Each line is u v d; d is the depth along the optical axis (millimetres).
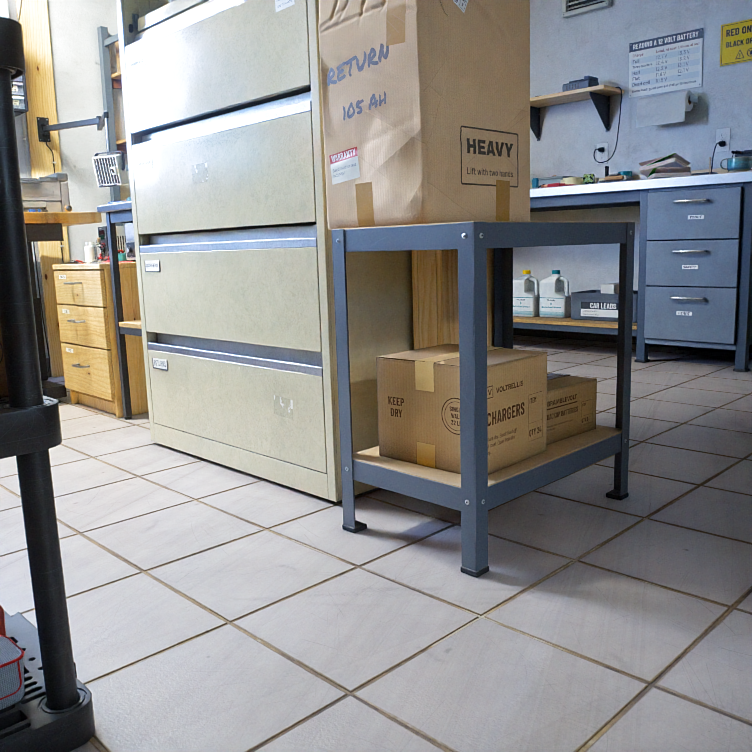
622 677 1072
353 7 1441
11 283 854
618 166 4337
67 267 2967
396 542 1594
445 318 1860
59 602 931
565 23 4439
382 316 1870
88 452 2392
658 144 4150
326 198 1705
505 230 1371
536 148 4705
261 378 1969
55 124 3655
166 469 2185
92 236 3979
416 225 1399
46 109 3723
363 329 1828
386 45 1391
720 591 1320
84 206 3931
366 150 1472
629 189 3656
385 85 1410
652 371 3516
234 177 1928
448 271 1850
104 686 1089
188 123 2222
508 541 1580
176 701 1049
